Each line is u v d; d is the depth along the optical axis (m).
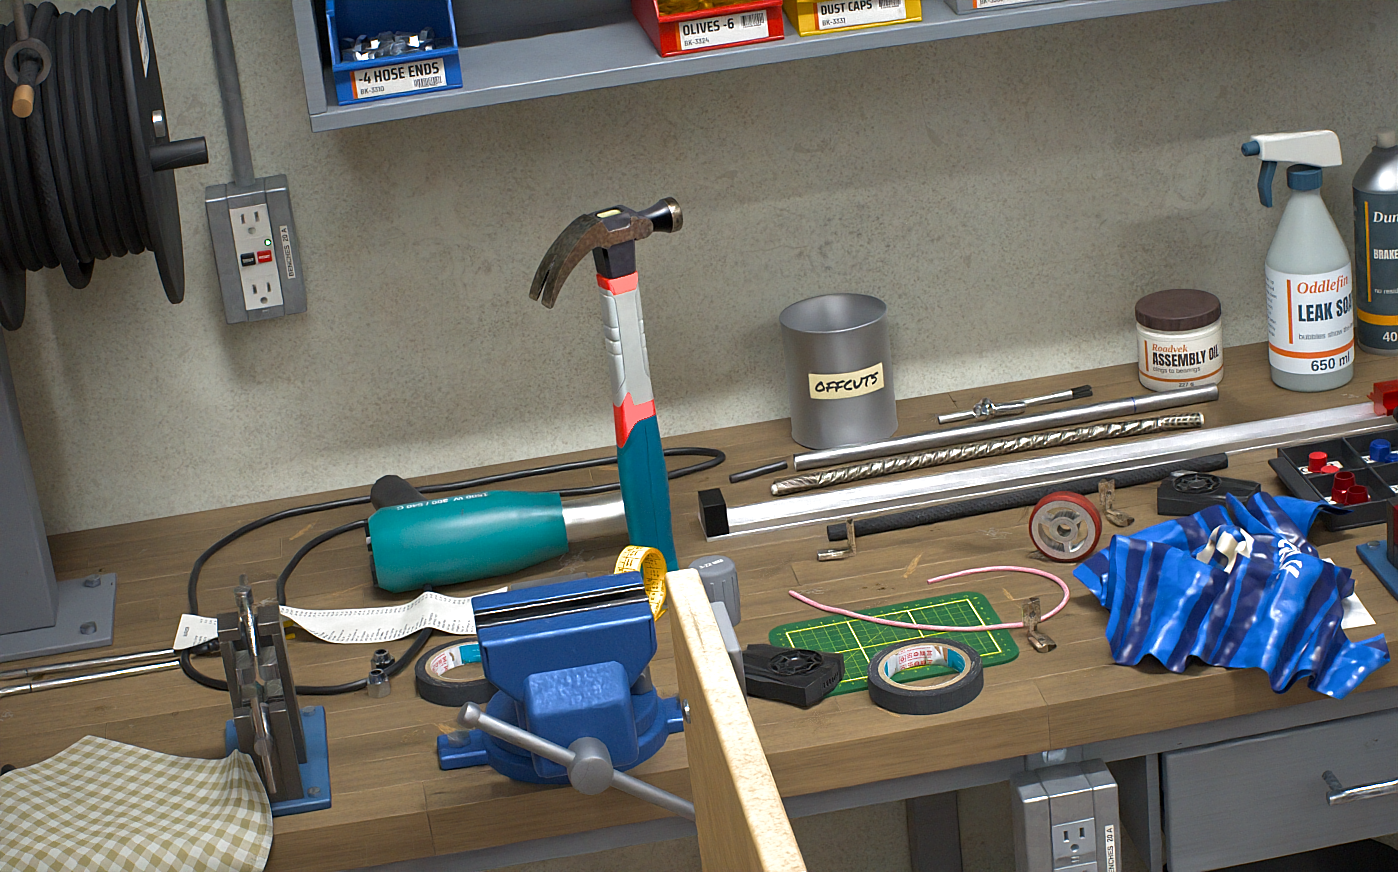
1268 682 2.212
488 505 2.476
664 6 2.492
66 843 2.131
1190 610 2.222
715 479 2.653
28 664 2.443
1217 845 2.298
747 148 2.679
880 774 2.188
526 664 2.060
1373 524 2.411
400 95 2.408
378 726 2.273
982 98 2.696
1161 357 2.708
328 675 2.366
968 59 2.680
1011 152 2.720
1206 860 2.302
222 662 2.408
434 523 2.466
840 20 2.443
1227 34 2.709
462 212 2.659
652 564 2.403
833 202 2.711
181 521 2.697
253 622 2.177
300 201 2.631
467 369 2.716
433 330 2.697
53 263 2.347
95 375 2.661
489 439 2.745
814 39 2.434
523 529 2.473
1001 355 2.794
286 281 2.609
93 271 2.624
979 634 2.302
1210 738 2.264
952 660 2.250
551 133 2.645
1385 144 2.690
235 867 2.120
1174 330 2.692
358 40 2.515
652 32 2.464
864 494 2.570
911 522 2.506
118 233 2.323
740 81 2.654
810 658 2.267
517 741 2.032
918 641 2.262
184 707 2.338
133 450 2.694
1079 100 2.711
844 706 2.223
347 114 2.394
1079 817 2.210
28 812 2.170
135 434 2.688
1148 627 2.241
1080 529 2.469
